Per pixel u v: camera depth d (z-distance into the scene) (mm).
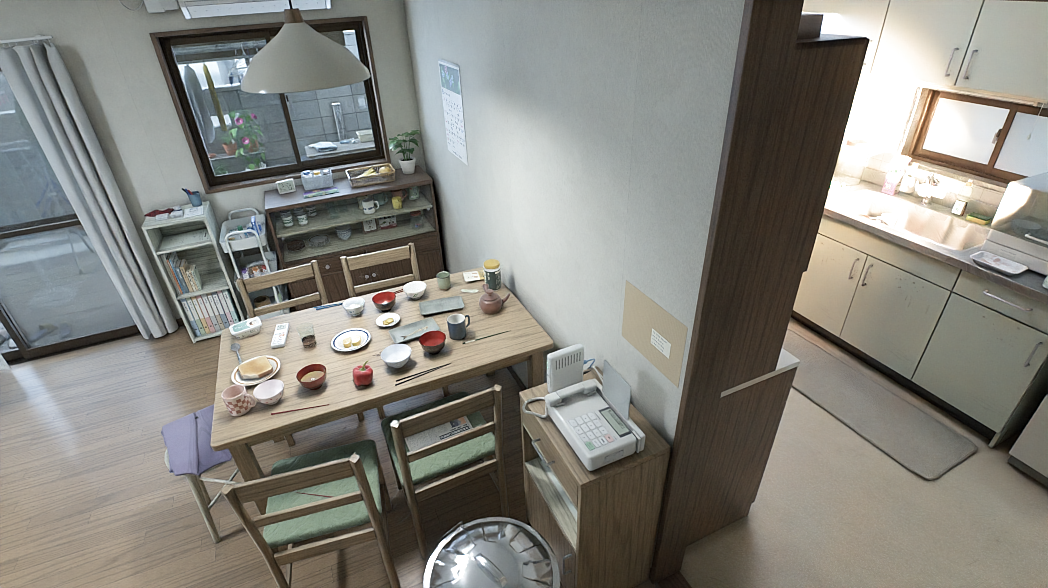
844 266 2960
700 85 1145
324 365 2123
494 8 2057
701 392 1491
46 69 2671
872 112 3188
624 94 1411
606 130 1536
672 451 1616
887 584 1933
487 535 1657
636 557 1869
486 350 2170
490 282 2559
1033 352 2168
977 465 2381
